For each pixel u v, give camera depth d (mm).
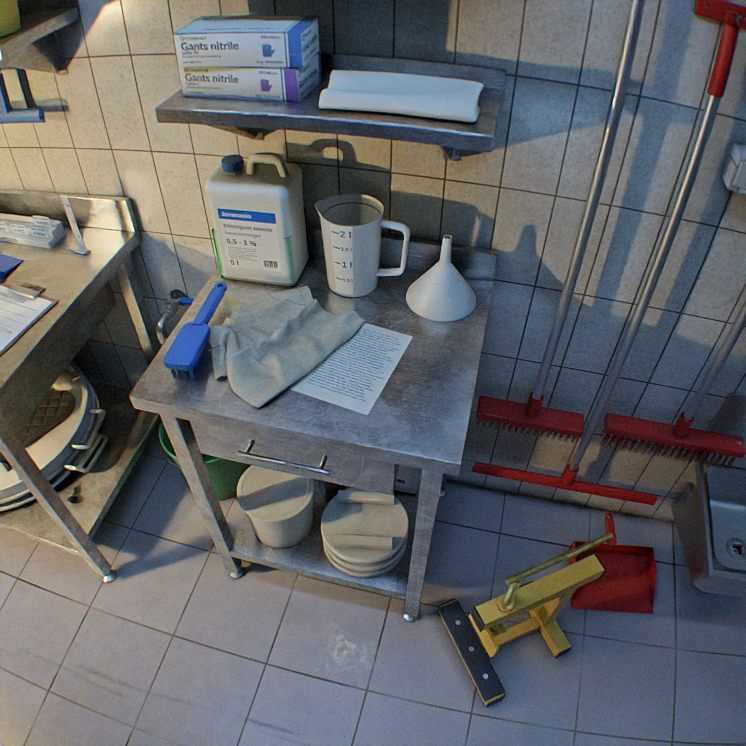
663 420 1619
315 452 1223
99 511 1761
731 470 1605
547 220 1275
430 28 1037
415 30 1047
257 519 1549
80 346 1578
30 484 1379
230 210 1258
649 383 1535
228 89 1038
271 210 1238
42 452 1819
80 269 1454
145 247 1630
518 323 1506
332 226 1221
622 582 1802
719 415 1541
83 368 2158
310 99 1040
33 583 1786
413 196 1318
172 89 1251
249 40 955
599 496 1946
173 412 1161
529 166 1195
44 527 1715
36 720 1479
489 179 1240
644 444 1709
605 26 948
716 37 893
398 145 1235
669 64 961
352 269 1296
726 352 1305
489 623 1391
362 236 1233
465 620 1681
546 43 1003
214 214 1276
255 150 1325
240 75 1011
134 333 1925
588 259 1318
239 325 1280
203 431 1274
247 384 1159
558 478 1833
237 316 1318
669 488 1827
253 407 1139
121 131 1362
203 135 1325
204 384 1180
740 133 1009
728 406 1509
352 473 1246
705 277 1263
